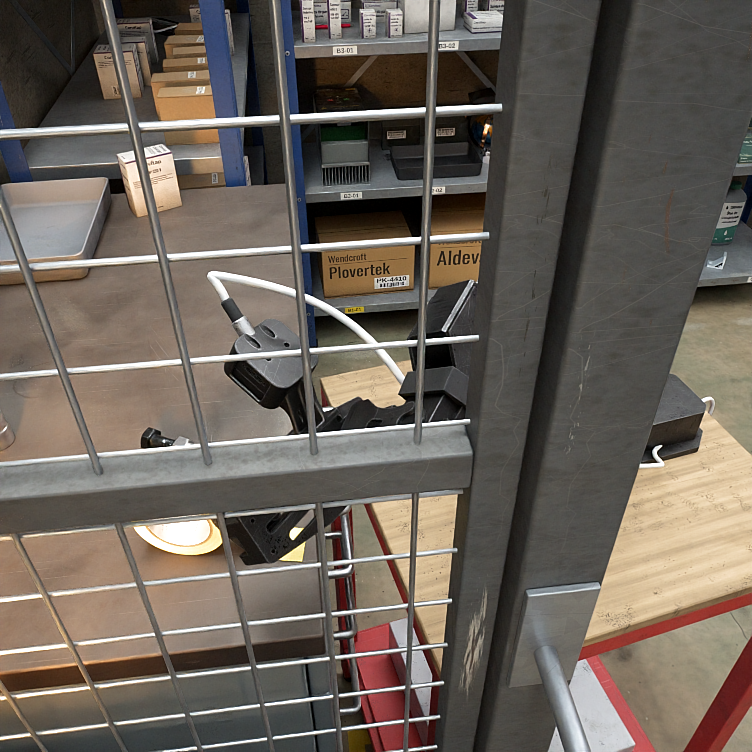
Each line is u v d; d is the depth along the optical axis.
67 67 1.609
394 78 2.358
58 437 0.751
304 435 0.338
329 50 1.831
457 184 2.106
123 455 0.330
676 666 1.514
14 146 1.202
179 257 0.271
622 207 0.252
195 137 1.299
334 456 0.339
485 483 0.354
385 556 0.404
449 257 2.327
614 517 0.364
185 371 0.301
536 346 0.303
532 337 0.300
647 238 0.261
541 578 0.390
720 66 0.225
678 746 1.387
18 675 0.553
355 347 0.309
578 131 0.246
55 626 0.579
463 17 2.018
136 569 0.378
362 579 1.690
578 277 0.271
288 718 0.658
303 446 0.345
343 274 2.311
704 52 0.221
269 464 0.335
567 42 0.227
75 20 1.923
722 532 0.792
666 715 1.434
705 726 1.041
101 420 0.771
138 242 1.081
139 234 1.101
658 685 1.482
